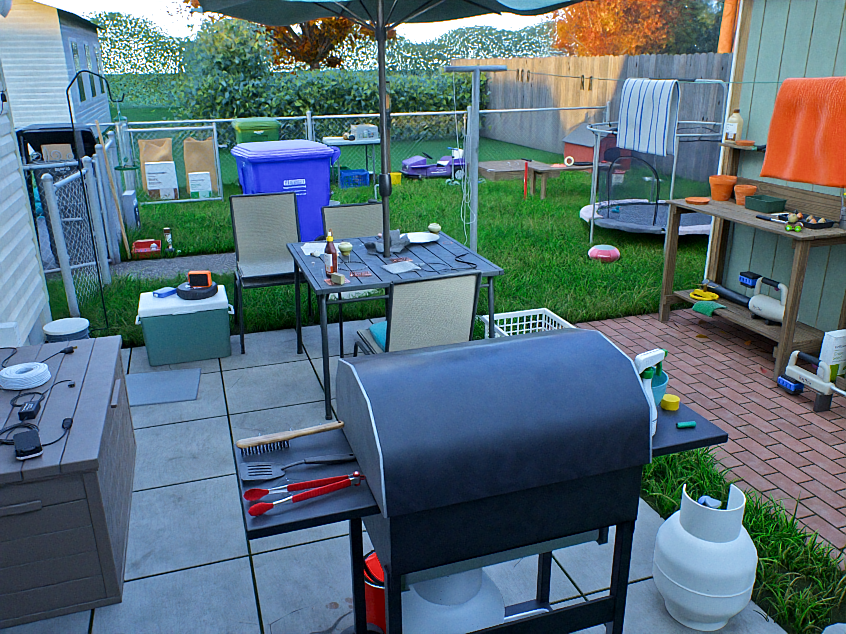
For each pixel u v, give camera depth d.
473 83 4.498
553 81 13.770
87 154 6.847
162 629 2.326
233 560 2.645
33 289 4.527
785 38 4.311
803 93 2.336
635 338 4.709
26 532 2.258
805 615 2.320
